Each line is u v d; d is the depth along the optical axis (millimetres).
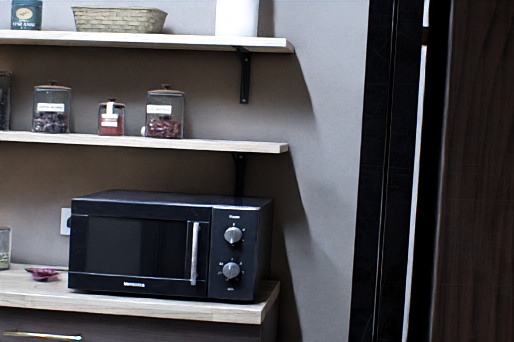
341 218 2713
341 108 2702
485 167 874
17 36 2567
